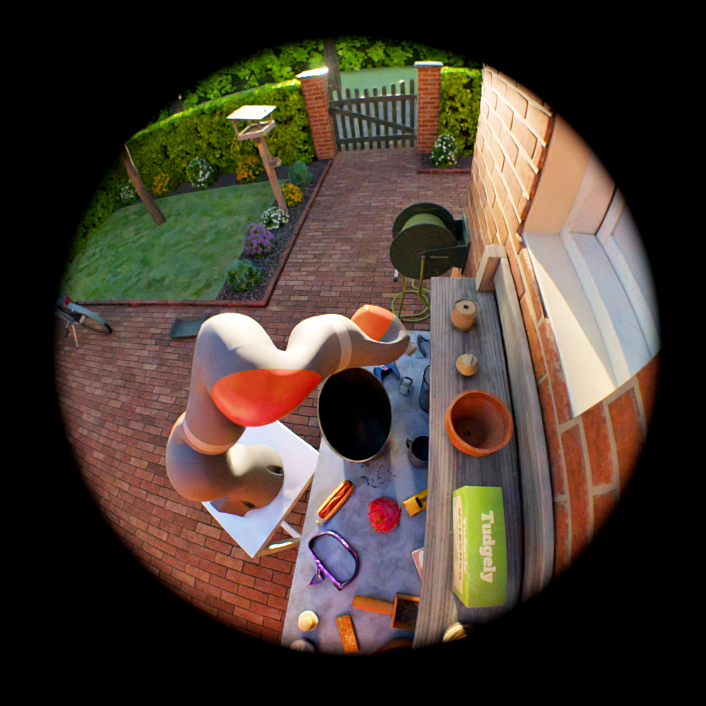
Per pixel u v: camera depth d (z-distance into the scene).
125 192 4.599
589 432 0.339
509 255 0.710
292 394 0.443
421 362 1.096
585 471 0.336
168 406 2.125
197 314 2.678
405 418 0.980
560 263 0.585
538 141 0.499
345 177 3.894
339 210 3.382
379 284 2.570
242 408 0.400
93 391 2.319
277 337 2.373
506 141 0.703
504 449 0.580
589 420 0.342
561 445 0.411
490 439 0.552
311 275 2.765
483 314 0.787
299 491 0.951
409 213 1.368
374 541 0.780
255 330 0.461
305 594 0.716
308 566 0.760
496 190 0.827
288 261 2.939
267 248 2.953
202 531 1.578
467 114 3.340
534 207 0.596
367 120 3.844
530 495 0.444
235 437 0.545
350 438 0.860
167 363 2.377
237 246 3.184
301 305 2.550
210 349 0.419
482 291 0.831
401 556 0.748
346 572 0.741
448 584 0.457
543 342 0.503
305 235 3.174
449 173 3.614
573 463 0.367
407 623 0.633
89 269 3.639
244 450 0.859
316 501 0.864
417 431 0.949
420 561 0.711
